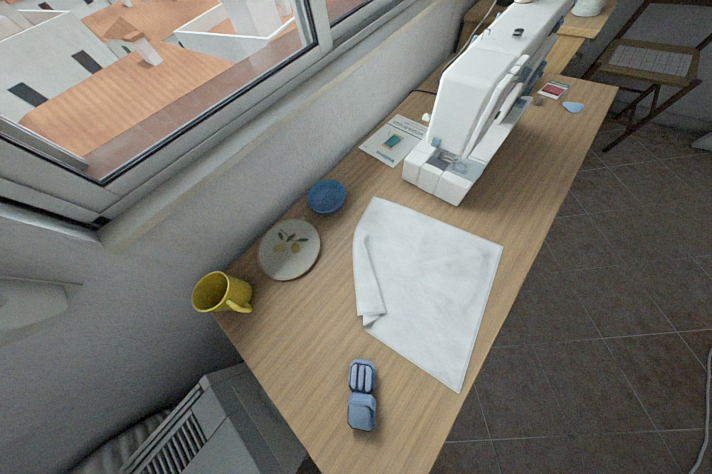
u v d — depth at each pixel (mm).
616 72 1096
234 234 509
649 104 1396
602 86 646
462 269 435
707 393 793
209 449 382
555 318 973
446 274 434
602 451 762
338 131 601
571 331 942
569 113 610
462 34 827
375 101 662
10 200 247
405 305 419
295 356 402
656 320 921
